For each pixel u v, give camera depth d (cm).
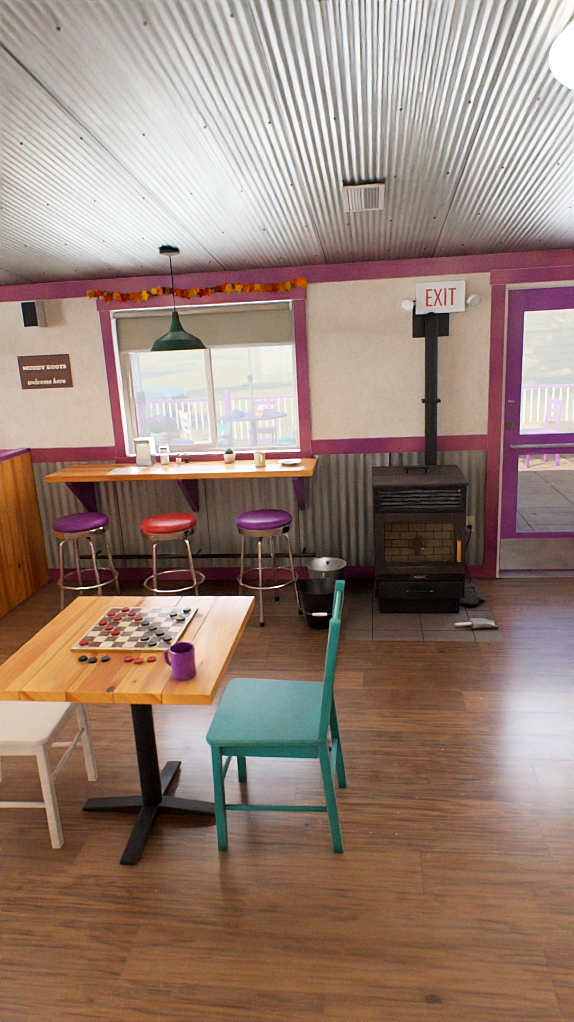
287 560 488.7
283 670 356.1
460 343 435.4
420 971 183.9
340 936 195.9
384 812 246.0
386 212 327.1
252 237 362.5
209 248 382.1
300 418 459.2
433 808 246.8
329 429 460.7
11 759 289.7
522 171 277.2
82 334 463.6
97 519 425.4
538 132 239.0
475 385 441.3
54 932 202.1
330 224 343.1
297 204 309.6
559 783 256.9
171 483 484.1
